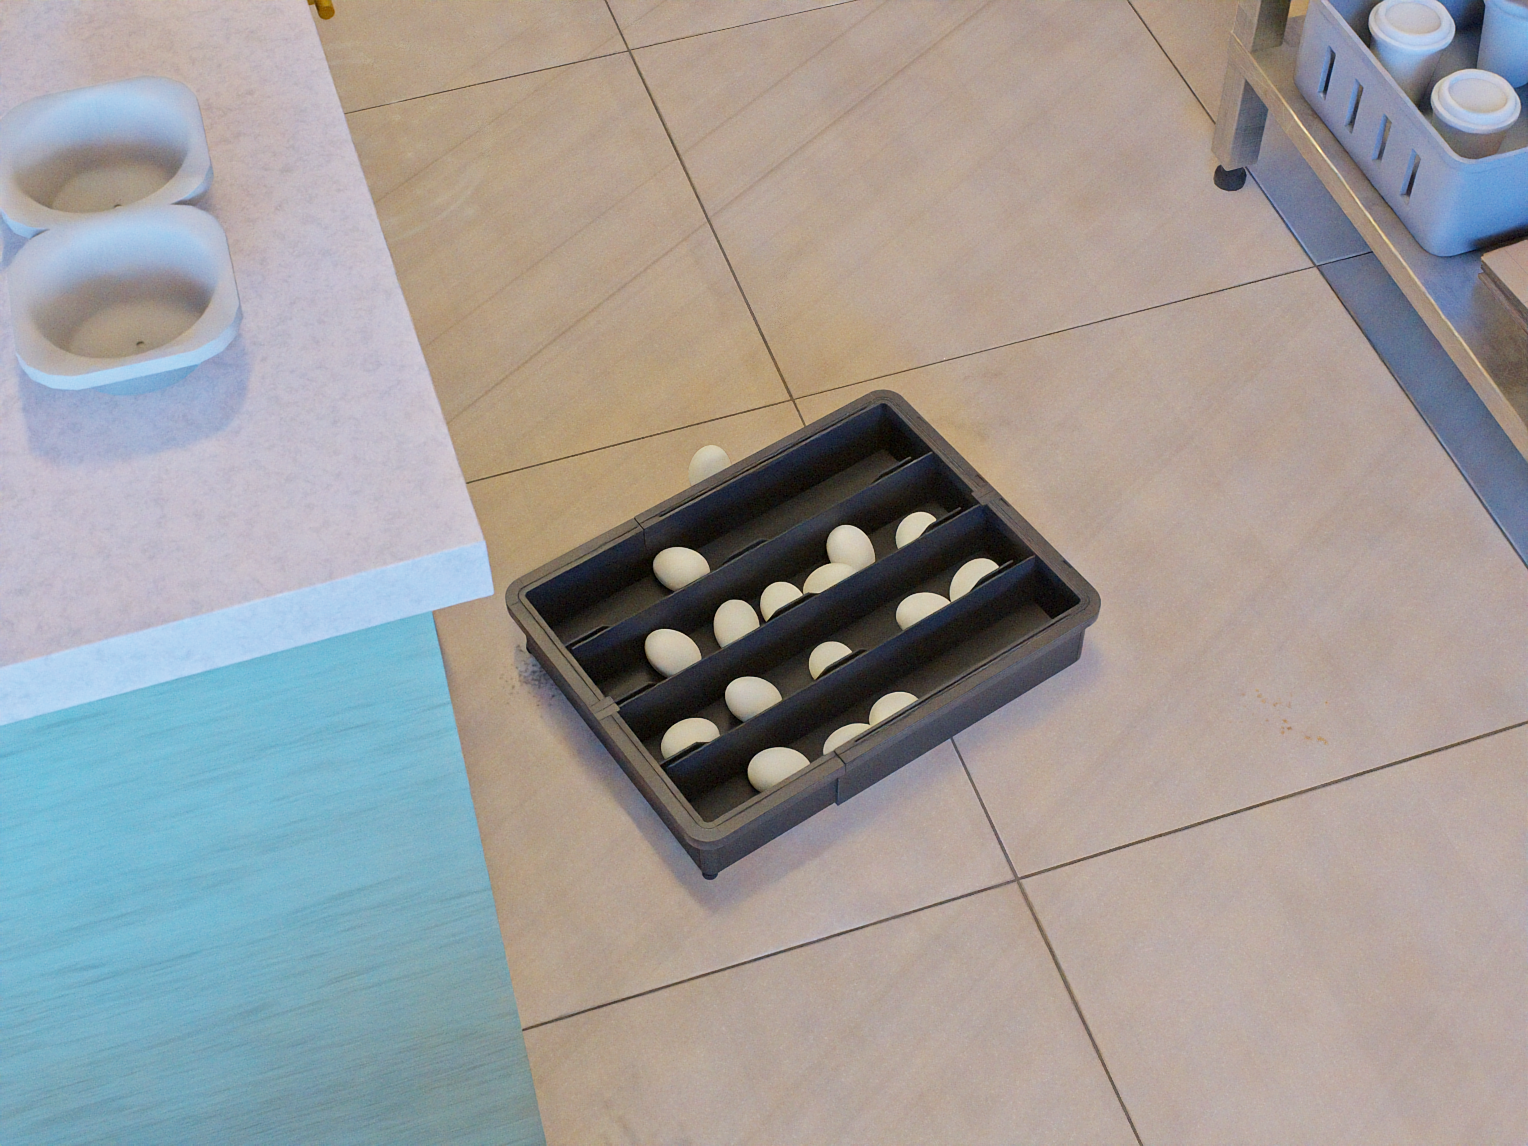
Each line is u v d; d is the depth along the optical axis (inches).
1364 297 93.31
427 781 45.33
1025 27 104.86
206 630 39.30
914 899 75.60
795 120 100.87
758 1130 70.45
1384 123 84.23
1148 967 73.86
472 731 80.16
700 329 92.71
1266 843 76.77
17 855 42.77
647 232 96.43
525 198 97.89
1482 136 82.58
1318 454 87.91
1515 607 83.06
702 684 79.13
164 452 41.36
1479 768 78.57
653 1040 72.46
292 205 45.56
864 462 87.48
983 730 79.94
